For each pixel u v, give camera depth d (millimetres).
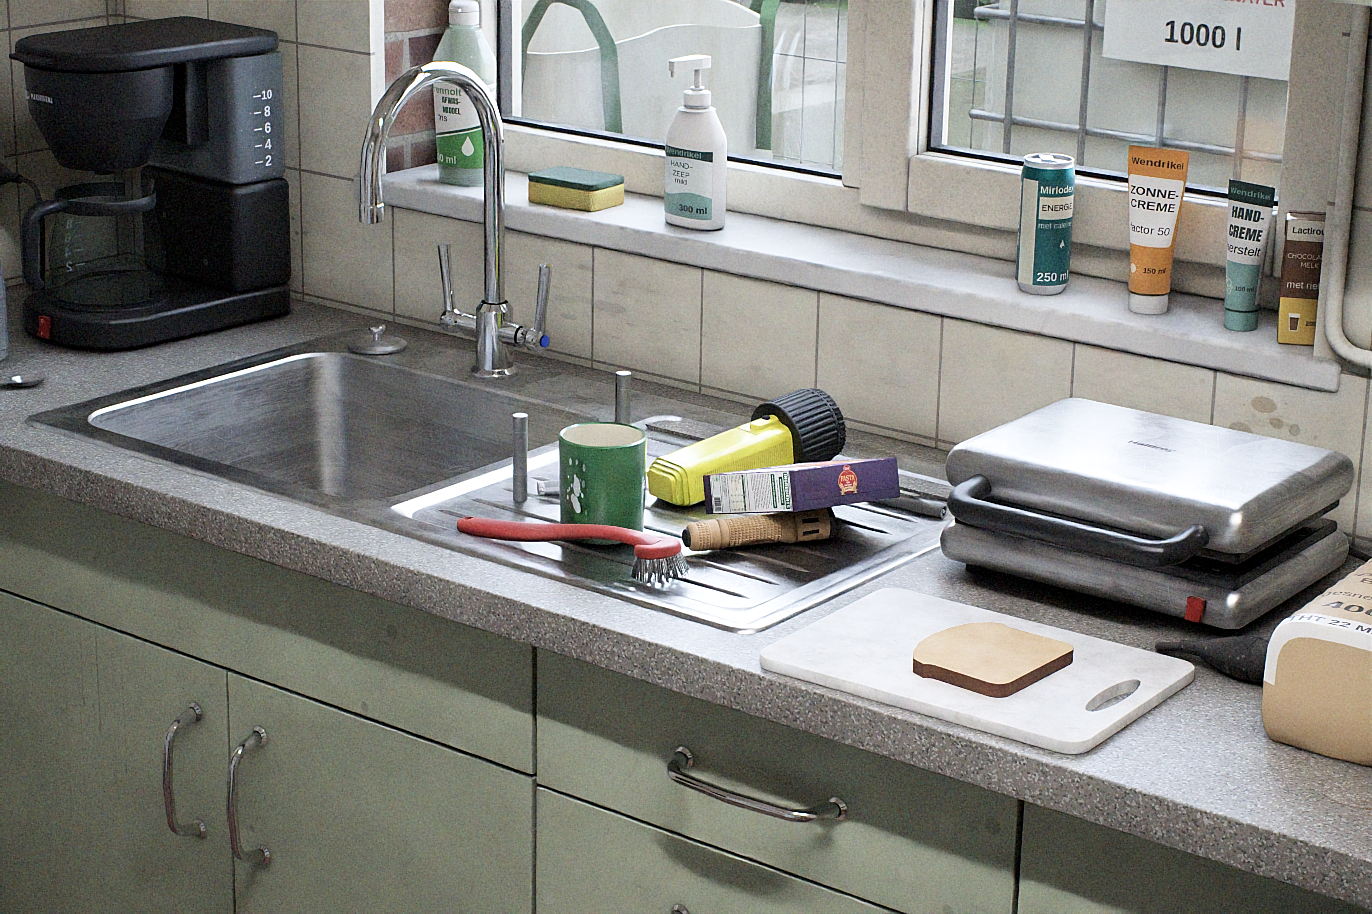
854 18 2909
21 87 3341
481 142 3161
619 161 3155
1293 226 2525
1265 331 2605
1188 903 2052
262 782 2695
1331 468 2385
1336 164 2463
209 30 3173
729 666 2230
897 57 2860
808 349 2880
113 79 3027
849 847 2246
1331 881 1926
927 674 2180
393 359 3090
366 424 3108
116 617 2780
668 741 2344
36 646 2876
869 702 2160
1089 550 2275
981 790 2148
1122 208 2736
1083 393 2682
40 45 3049
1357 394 2501
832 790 2243
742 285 2915
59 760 2896
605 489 2489
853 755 2221
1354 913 1966
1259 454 2403
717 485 2549
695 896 2366
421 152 3279
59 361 3066
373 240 3244
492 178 2964
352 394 3113
